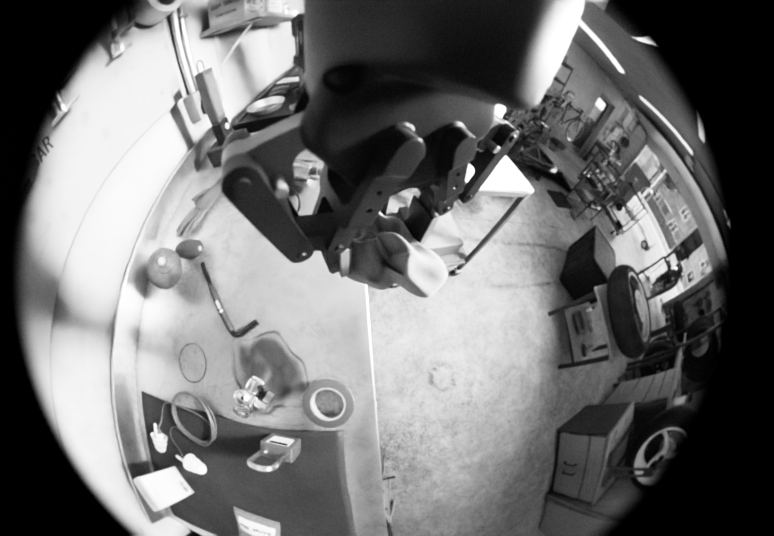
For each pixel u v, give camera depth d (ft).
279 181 0.183
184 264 0.926
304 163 1.046
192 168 1.226
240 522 0.302
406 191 5.205
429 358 3.446
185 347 0.731
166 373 0.642
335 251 0.326
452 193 0.313
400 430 2.833
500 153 0.293
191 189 1.195
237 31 1.044
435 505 2.021
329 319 0.889
